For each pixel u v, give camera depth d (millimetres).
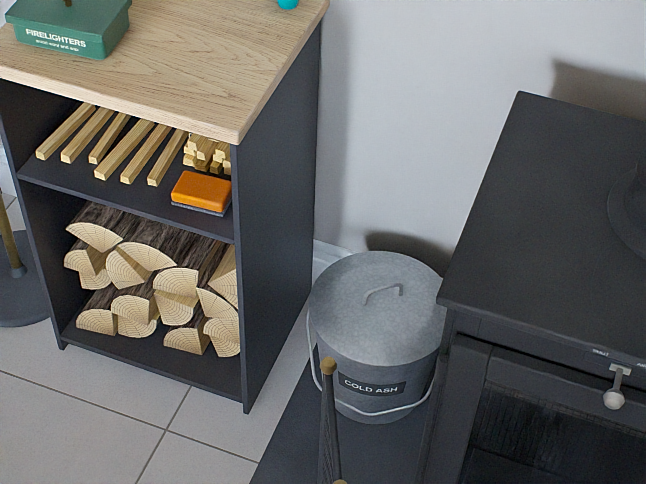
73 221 1845
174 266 1821
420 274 1875
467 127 1738
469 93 1686
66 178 1680
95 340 2011
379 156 1861
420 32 1636
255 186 1585
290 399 1986
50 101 1725
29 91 1653
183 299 1867
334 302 1821
